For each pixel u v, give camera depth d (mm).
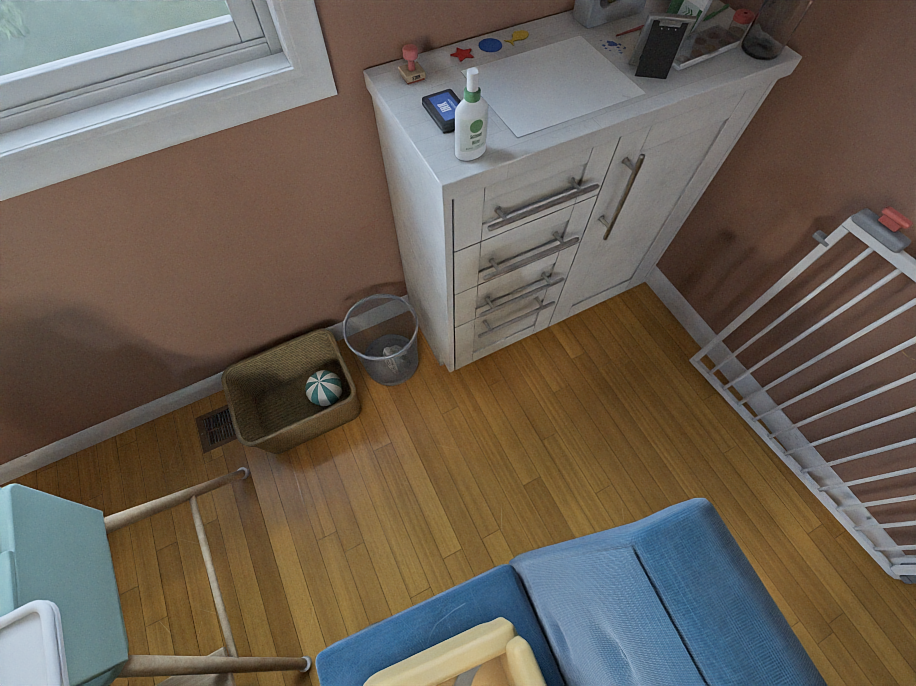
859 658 1159
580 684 648
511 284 1137
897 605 1214
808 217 1074
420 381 1536
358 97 906
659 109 795
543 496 1358
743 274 1314
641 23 919
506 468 1398
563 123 771
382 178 1109
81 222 849
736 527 1313
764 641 357
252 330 1358
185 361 1330
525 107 791
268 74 788
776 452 1358
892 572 1189
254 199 988
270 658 1048
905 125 835
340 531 1315
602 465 1401
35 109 714
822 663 1155
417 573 1263
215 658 915
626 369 1553
